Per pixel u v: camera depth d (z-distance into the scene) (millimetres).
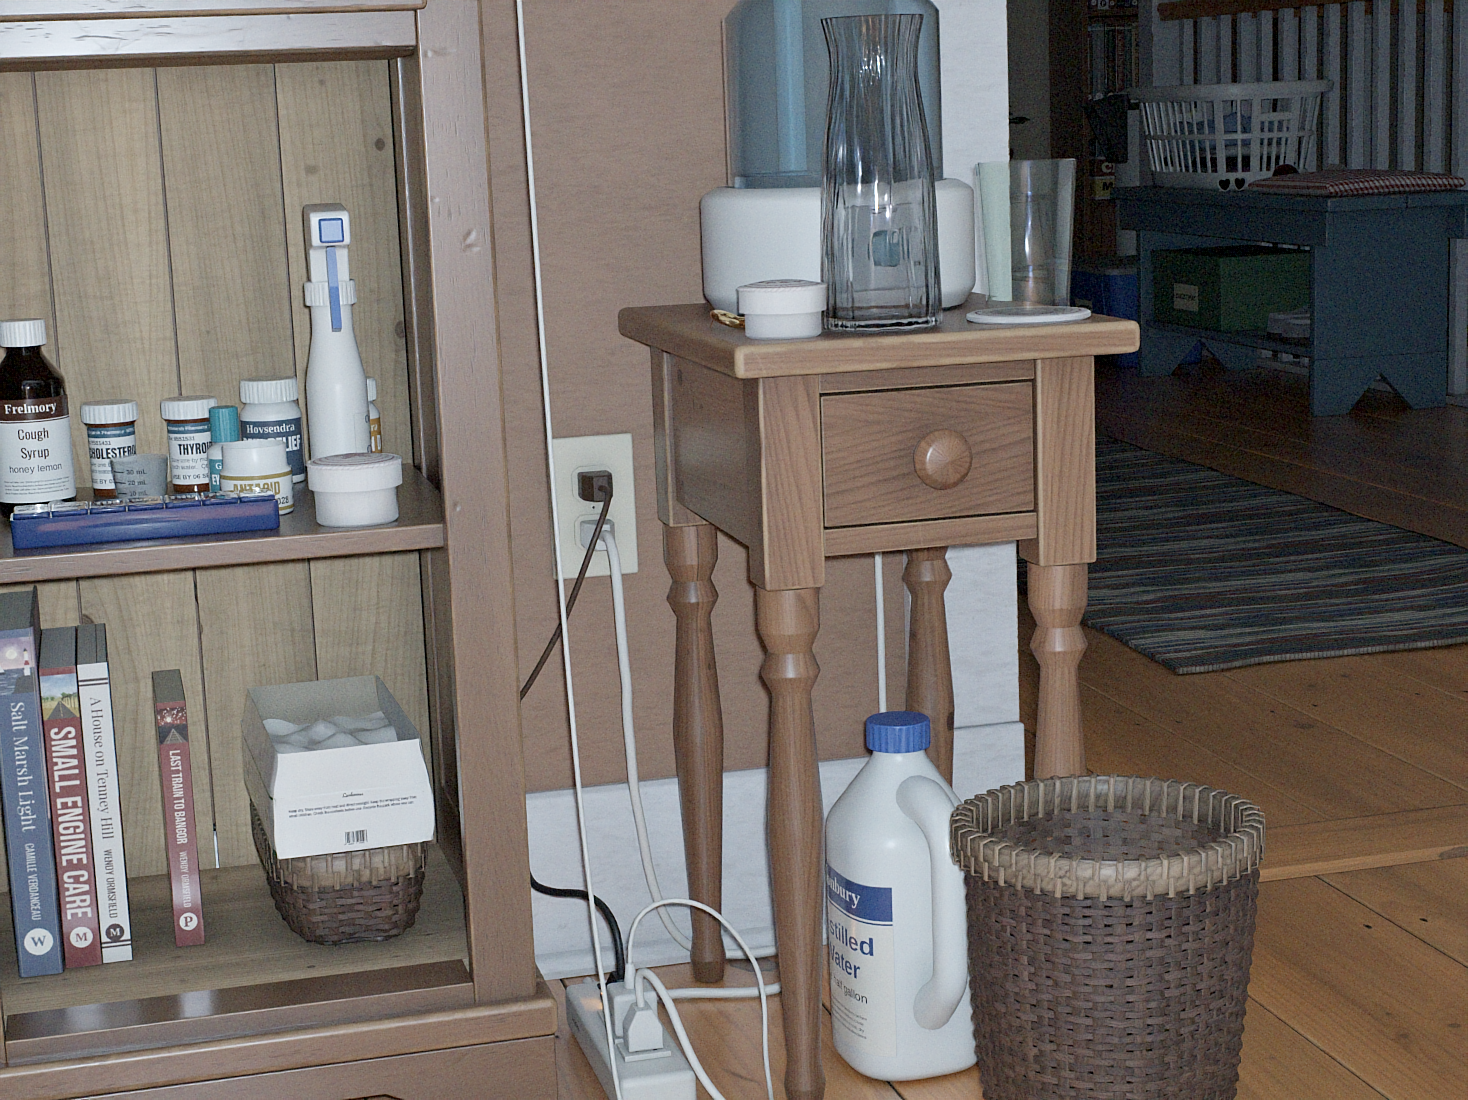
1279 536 3754
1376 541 3673
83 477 1803
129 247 1784
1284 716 2704
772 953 1999
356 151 1815
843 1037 1761
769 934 2015
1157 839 1613
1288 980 1905
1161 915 1454
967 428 1627
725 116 1919
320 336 1649
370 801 1651
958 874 1663
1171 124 5672
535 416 1920
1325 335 5099
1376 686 2819
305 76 1796
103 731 1643
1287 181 5154
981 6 1939
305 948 1685
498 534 1558
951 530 1636
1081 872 1445
